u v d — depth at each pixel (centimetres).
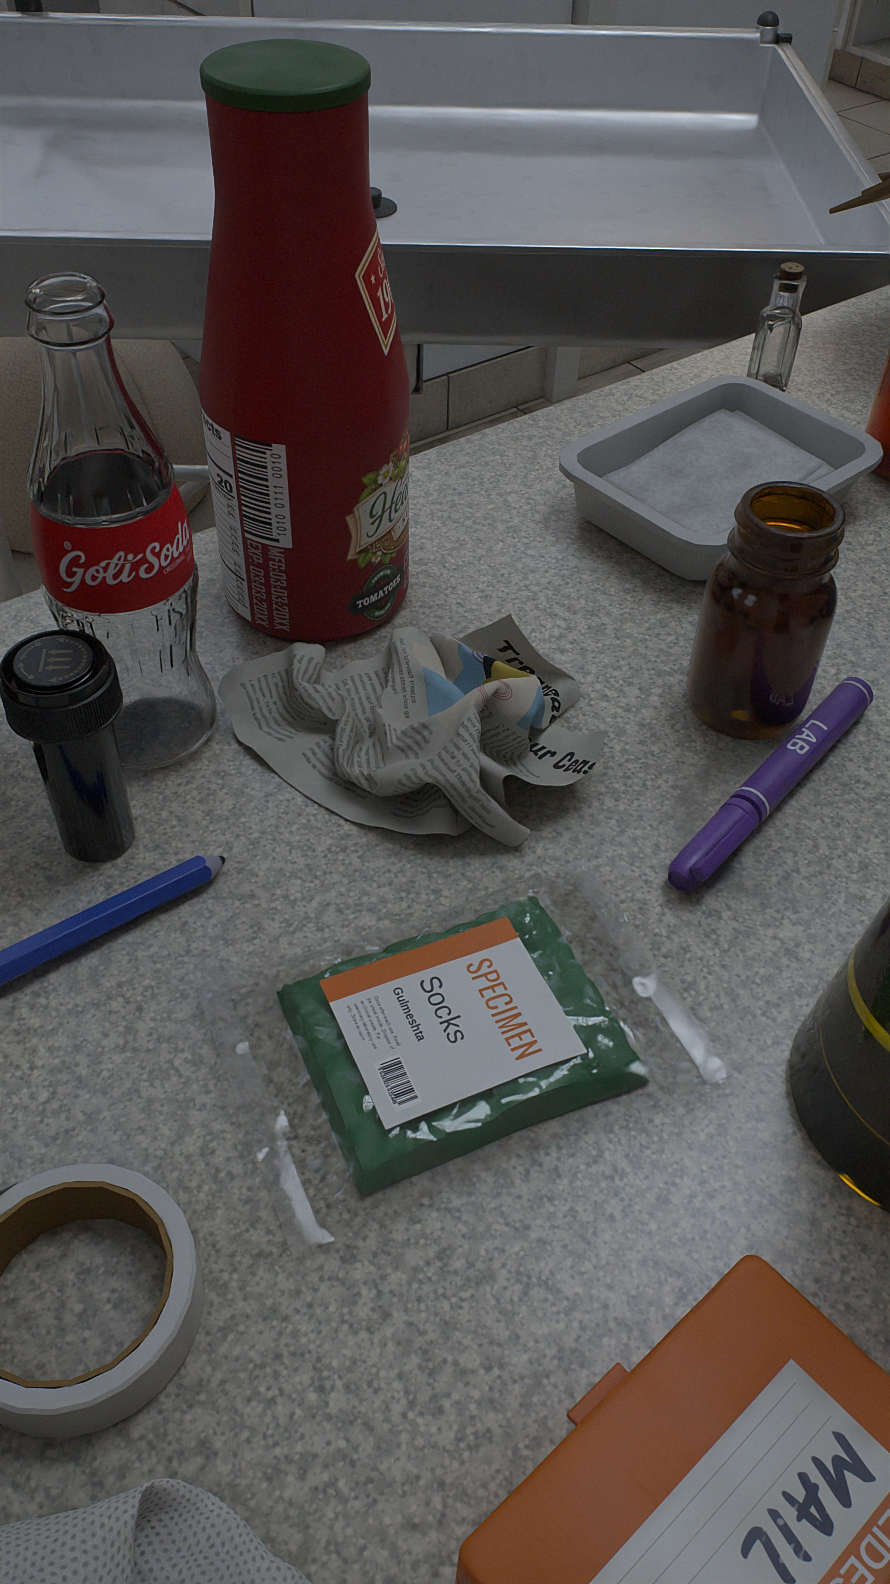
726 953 41.3
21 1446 30.4
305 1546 29.0
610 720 49.1
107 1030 38.7
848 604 54.6
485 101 144.8
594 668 51.2
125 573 39.8
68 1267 33.5
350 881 43.1
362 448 45.9
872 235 109.8
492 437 63.8
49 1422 29.6
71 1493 29.7
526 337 105.2
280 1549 29.0
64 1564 26.4
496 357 227.0
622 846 44.5
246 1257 33.8
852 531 58.6
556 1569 25.7
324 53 39.9
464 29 139.7
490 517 58.7
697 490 56.6
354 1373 31.8
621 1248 34.2
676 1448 27.4
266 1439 30.6
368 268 42.8
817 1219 34.9
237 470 46.6
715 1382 28.3
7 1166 35.5
